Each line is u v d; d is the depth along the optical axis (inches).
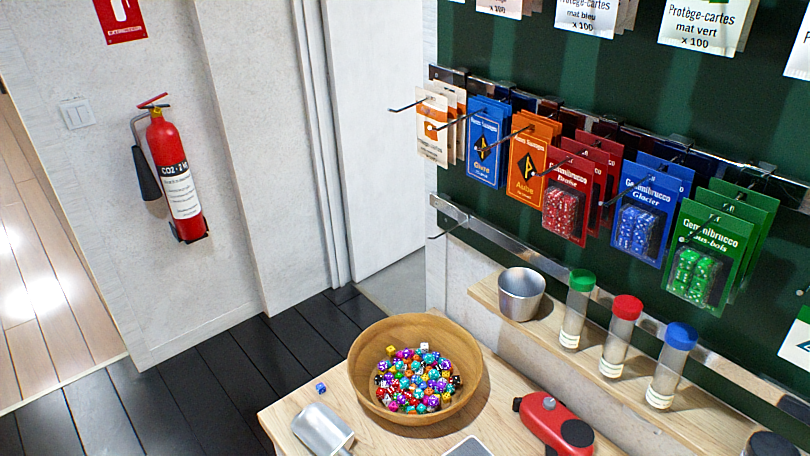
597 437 39.09
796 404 25.59
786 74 18.69
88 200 74.85
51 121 68.00
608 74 27.91
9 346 97.93
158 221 82.68
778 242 24.52
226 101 78.72
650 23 25.24
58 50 65.32
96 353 95.83
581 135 28.34
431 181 44.34
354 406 41.99
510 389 42.88
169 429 82.21
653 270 30.35
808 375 25.77
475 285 39.05
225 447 79.37
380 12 86.07
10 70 62.94
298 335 97.99
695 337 26.59
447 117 33.54
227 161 85.26
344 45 84.09
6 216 135.83
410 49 93.41
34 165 159.55
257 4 75.64
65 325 102.07
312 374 90.30
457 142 35.73
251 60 78.52
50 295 109.55
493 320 45.49
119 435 81.64
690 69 24.63
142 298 86.44
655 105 26.58
